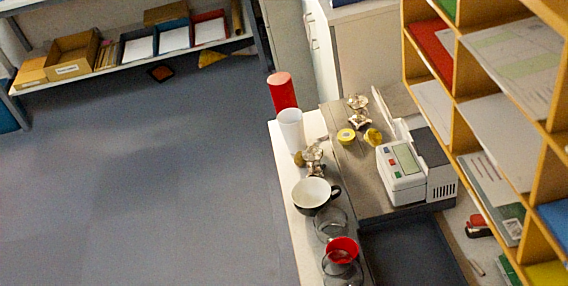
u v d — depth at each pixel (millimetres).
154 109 3413
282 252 2344
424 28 1023
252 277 2274
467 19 767
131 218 2694
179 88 3547
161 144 3116
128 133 3267
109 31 3795
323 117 1696
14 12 2948
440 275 1249
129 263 2469
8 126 3501
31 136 3456
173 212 2668
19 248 2687
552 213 650
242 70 3563
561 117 566
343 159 1531
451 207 1379
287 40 2652
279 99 1612
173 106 3396
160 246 2512
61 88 3864
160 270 2401
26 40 3765
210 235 2503
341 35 1702
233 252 2398
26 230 2779
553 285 725
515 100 625
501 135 771
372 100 1712
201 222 2578
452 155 956
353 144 1571
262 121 3094
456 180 1307
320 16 1832
